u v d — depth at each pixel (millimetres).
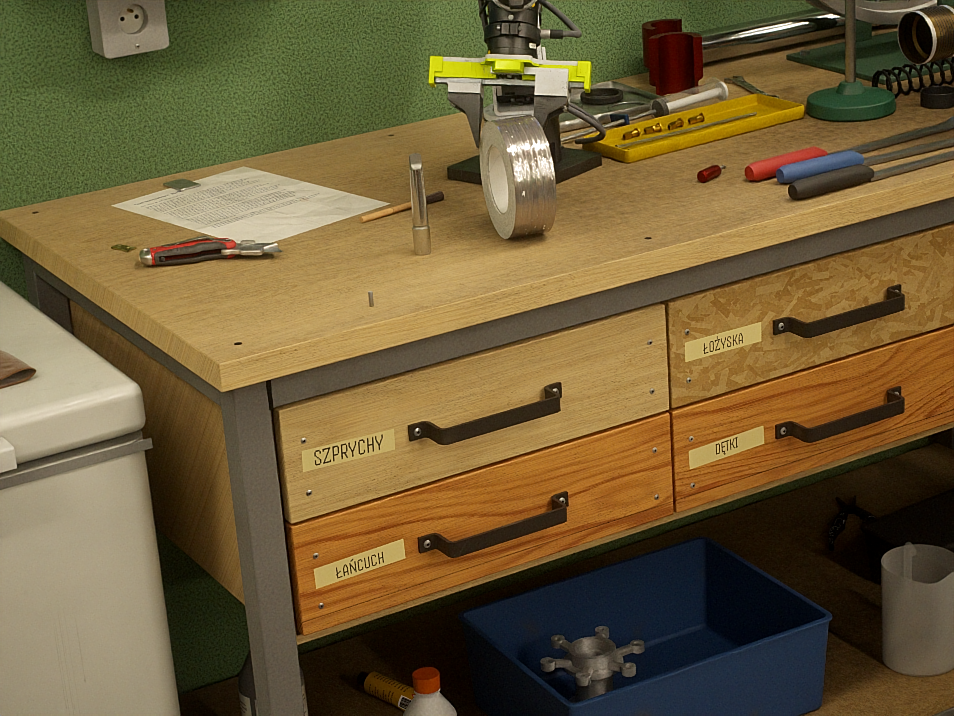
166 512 2603
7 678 2300
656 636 3065
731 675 2766
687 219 2485
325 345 2205
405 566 2359
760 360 2540
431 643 3118
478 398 2346
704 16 3200
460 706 2944
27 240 2619
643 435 2480
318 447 2258
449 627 3161
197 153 2840
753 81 3073
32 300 2733
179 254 2448
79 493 2283
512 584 3276
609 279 2368
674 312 2453
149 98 2784
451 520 2373
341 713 2949
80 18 2707
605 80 3141
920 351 2670
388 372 2278
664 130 2846
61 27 2697
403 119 2986
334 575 2313
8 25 2662
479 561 2409
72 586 2309
